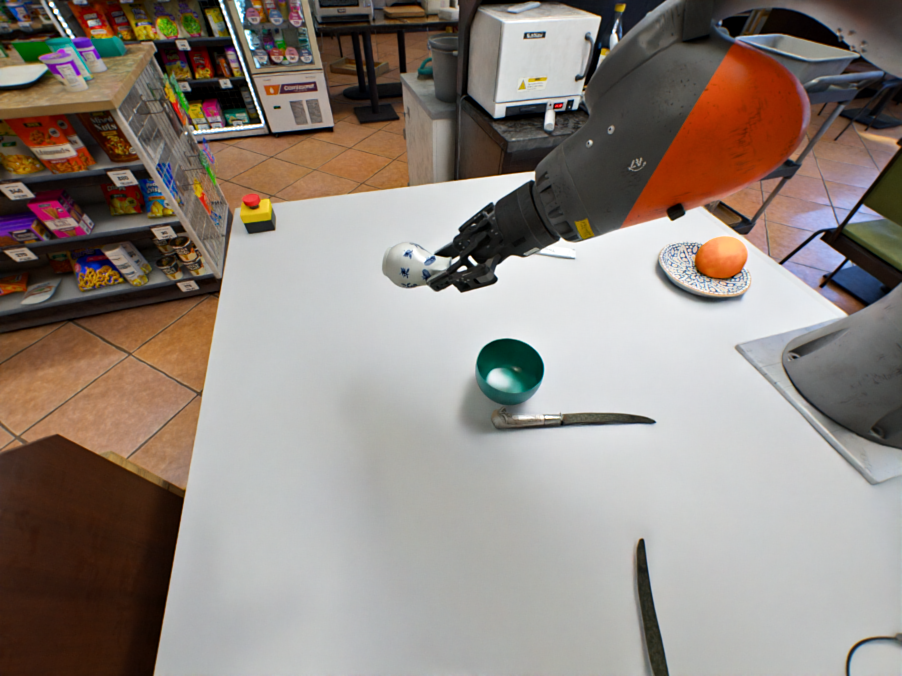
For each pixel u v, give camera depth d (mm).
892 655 422
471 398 633
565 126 1223
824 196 2652
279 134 3179
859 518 518
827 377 603
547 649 420
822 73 1478
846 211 2523
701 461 567
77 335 1687
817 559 484
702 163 279
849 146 3238
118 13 2516
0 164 1392
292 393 632
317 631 427
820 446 587
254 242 909
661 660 407
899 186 1309
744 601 453
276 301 777
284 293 793
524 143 1156
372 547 483
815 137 1700
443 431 592
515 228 385
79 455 528
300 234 935
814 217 2465
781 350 699
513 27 1044
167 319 1761
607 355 699
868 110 3780
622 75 287
